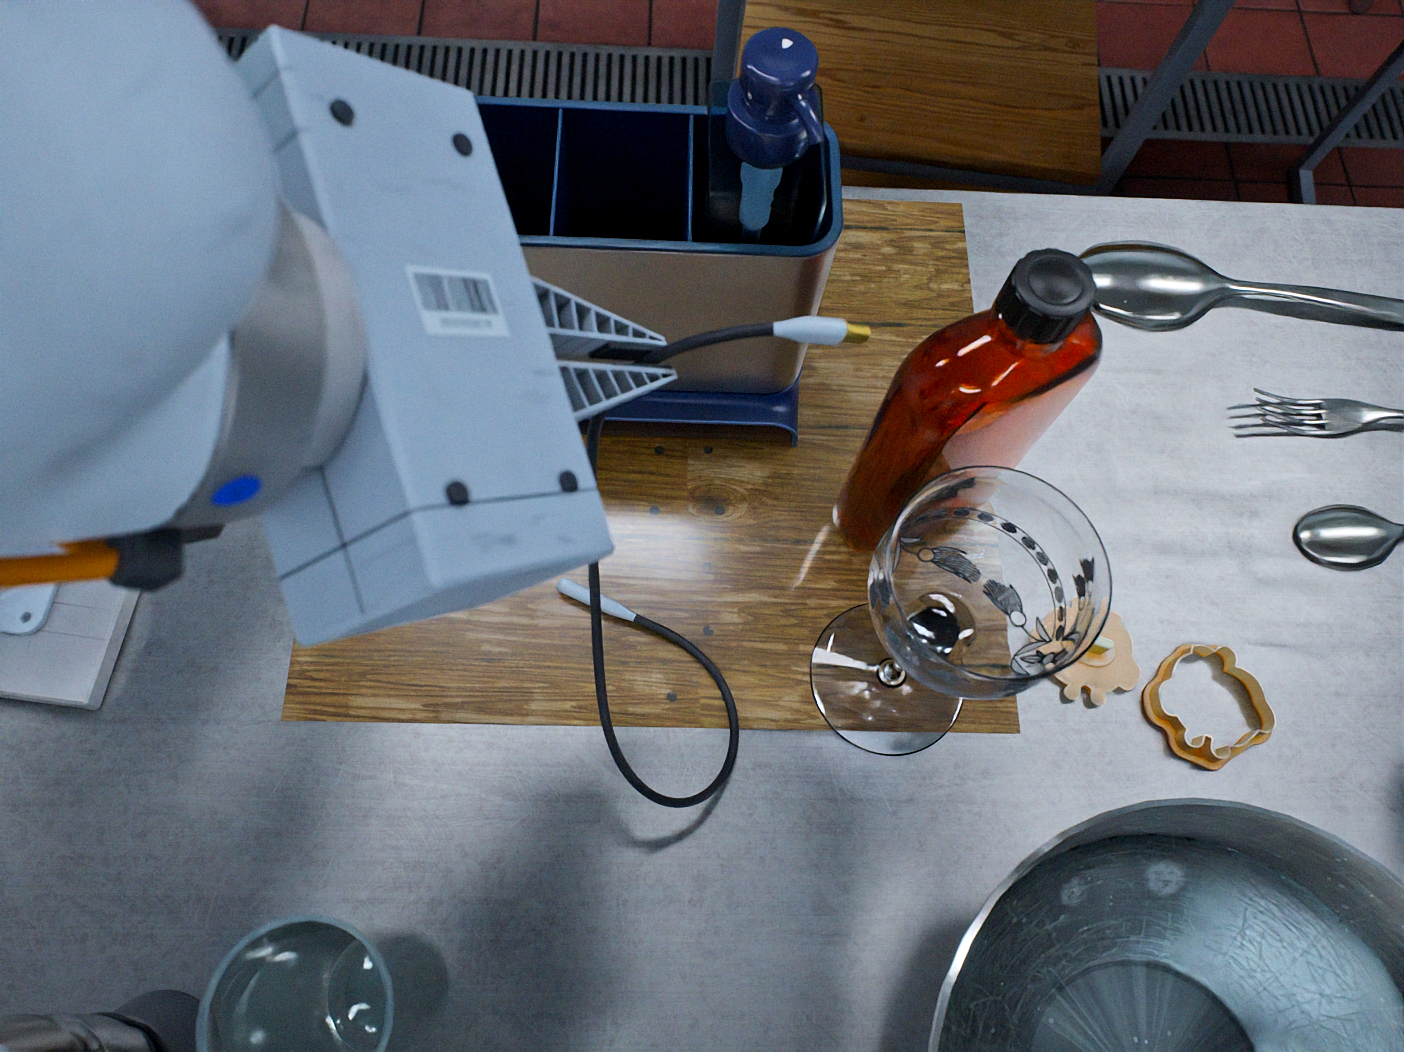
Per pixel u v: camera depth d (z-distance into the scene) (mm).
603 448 574
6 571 190
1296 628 554
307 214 223
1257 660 546
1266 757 527
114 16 123
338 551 228
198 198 129
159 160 124
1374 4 1957
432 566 212
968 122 1184
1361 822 517
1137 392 604
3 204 113
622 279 456
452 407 230
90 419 141
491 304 251
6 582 191
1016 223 646
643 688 525
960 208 648
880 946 485
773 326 334
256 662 521
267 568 539
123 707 509
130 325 128
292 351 191
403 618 250
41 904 474
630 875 491
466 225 254
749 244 438
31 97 113
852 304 617
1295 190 1762
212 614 529
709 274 451
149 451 176
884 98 1192
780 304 473
